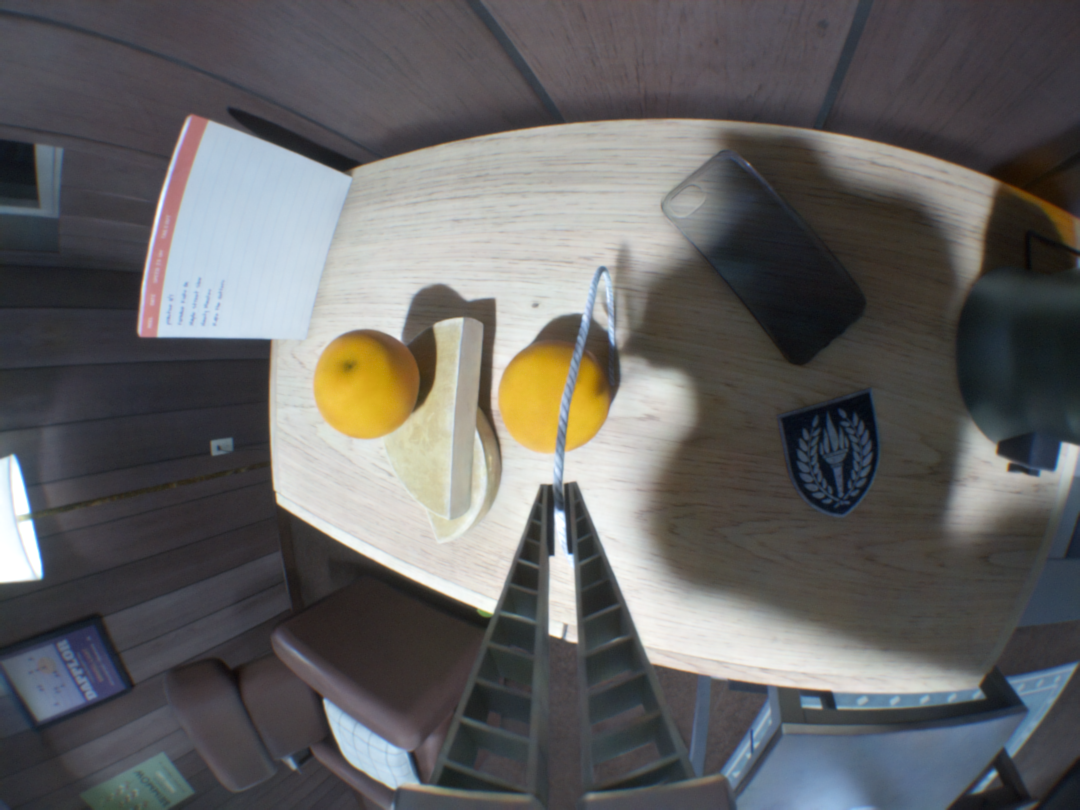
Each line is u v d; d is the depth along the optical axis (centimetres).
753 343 22.1
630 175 24.1
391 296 32.8
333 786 189.9
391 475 34.5
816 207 19.5
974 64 6.9
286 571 175.2
